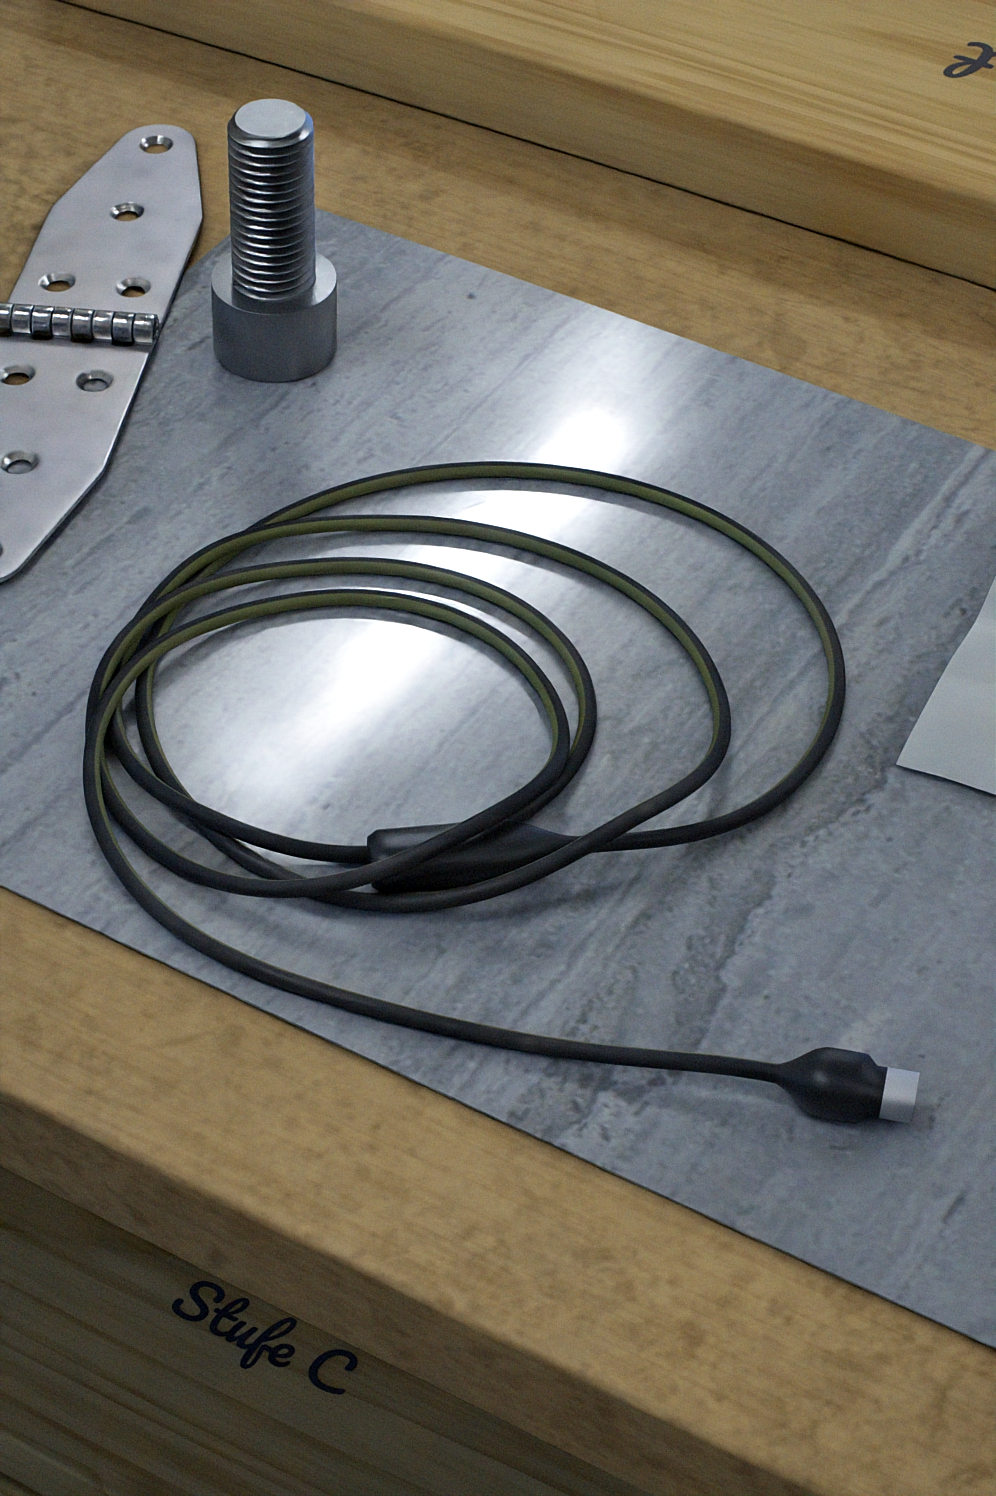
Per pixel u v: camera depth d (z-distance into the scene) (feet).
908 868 2.026
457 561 2.238
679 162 2.586
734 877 2.016
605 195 2.598
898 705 2.140
